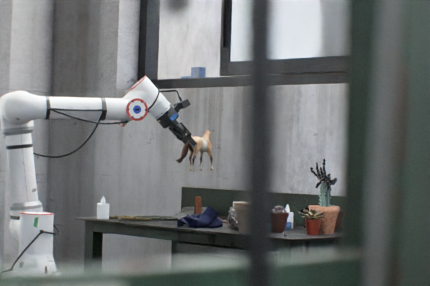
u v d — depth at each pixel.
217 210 4.514
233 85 4.676
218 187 4.548
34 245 3.801
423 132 0.573
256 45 0.414
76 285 0.438
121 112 3.930
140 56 5.102
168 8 0.391
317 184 3.838
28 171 3.949
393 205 0.562
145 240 4.854
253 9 0.415
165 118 4.086
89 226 4.256
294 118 4.271
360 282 0.563
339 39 4.306
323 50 4.361
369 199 0.491
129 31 5.077
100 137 5.096
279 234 3.692
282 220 3.749
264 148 0.412
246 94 0.416
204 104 4.622
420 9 0.570
